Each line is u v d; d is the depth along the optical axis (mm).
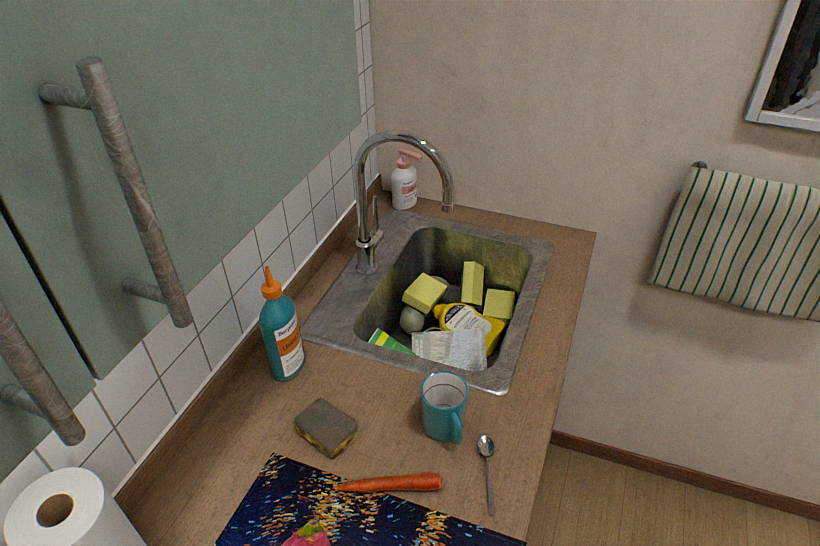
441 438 961
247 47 420
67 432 286
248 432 985
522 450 951
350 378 1075
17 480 673
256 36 427
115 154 280
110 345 358
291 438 975
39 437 320
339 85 569
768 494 1750
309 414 974
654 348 1579
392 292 1363
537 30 1181
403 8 1255
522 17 1176
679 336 1523
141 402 858
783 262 1220
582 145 1299
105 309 348
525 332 1156
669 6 1064
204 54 379
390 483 887
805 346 1399
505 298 1440
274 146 485
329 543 768
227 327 1035
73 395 338
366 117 1399
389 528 851
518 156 1375
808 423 1540
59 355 322
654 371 1630
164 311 400
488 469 912
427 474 890
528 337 1150
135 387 839
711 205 1195
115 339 361
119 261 350
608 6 1104
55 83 282
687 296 1439
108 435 806
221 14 385
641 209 1341
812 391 1472
